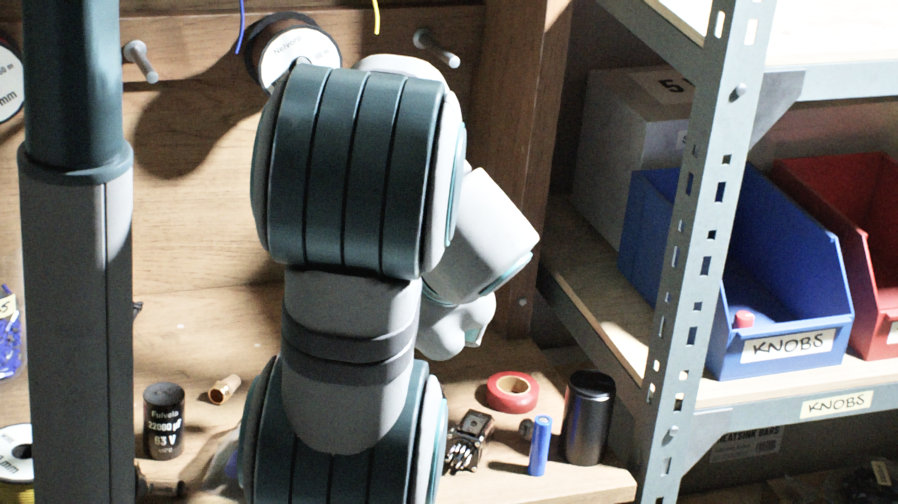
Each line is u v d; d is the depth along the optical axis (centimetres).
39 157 70.5
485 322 136.5
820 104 184.2
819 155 186.7
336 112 76.1
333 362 82.3
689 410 158.8
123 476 80.0
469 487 156.6
